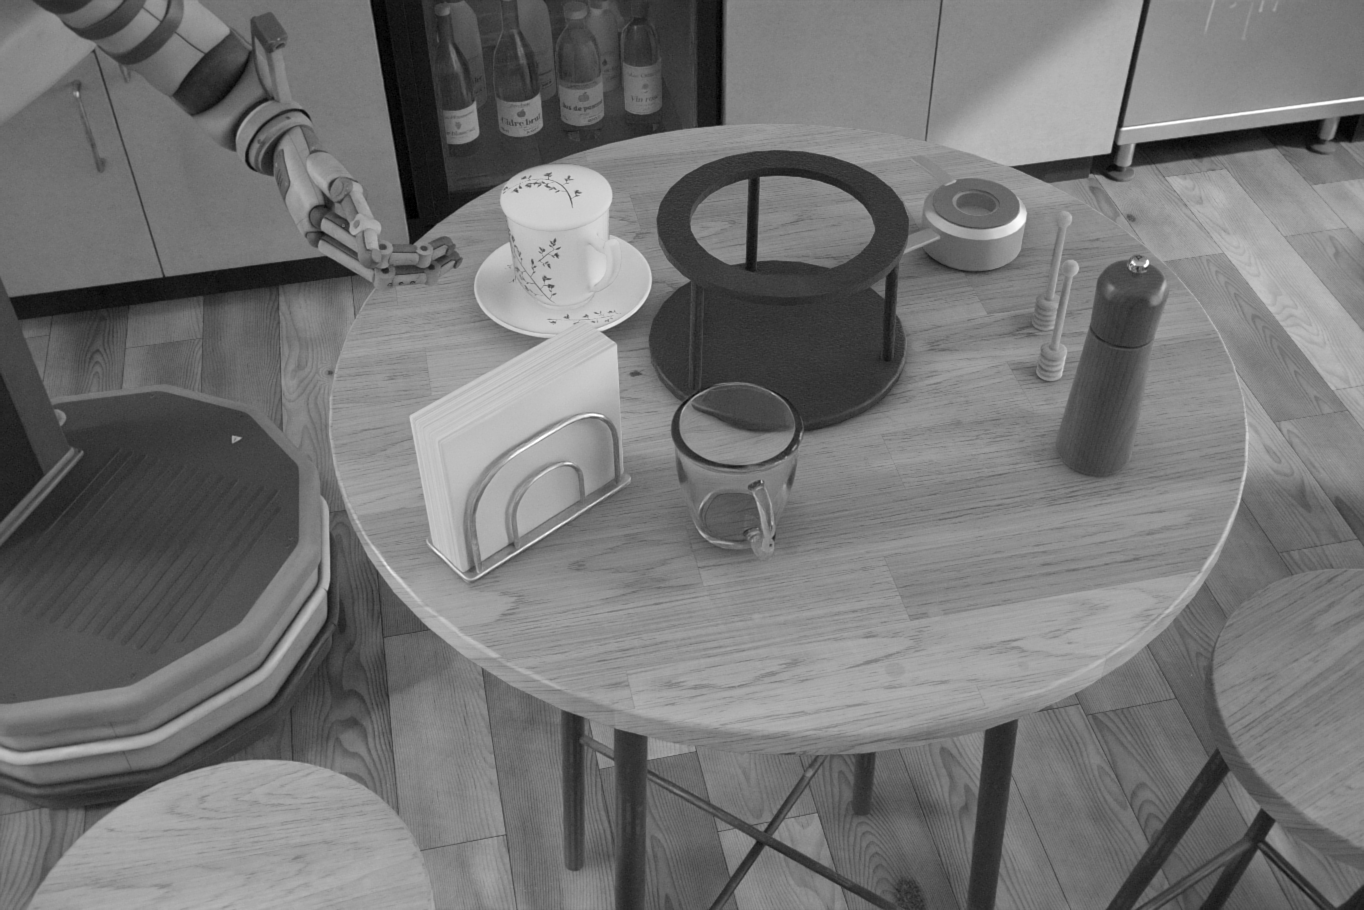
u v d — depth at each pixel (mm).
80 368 2760
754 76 2760
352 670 2254
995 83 2881
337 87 2603
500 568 1059
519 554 1069
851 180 1179
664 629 1018
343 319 2855
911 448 1143
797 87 2795
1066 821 2056
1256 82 3003
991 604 1031
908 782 2104
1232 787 2093
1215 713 1313
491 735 2167
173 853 1217
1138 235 3023
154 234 2723
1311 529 2442
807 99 2817
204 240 2753
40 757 1935
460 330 1249
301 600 2106
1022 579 1047
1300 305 2857
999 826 1417
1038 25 2813
